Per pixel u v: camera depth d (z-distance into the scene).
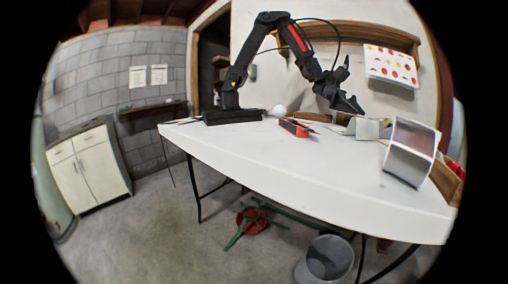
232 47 0.808
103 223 0.444
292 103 0.680
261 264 0.499
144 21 0.614
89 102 0.499
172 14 0.822
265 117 0.531
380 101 0.344
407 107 0.231
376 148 0.165
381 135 0.232
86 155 0.434
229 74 0.342
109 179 0.655
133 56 0.762
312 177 0.102
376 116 0.382
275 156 0.148
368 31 0.188
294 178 0.111
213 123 0.352
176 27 0.986
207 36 1.404
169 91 1.326
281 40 0.490
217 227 0.758
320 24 0.302
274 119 0.470
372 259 0.291
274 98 0.746
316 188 0.098
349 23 0.214
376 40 0.209
